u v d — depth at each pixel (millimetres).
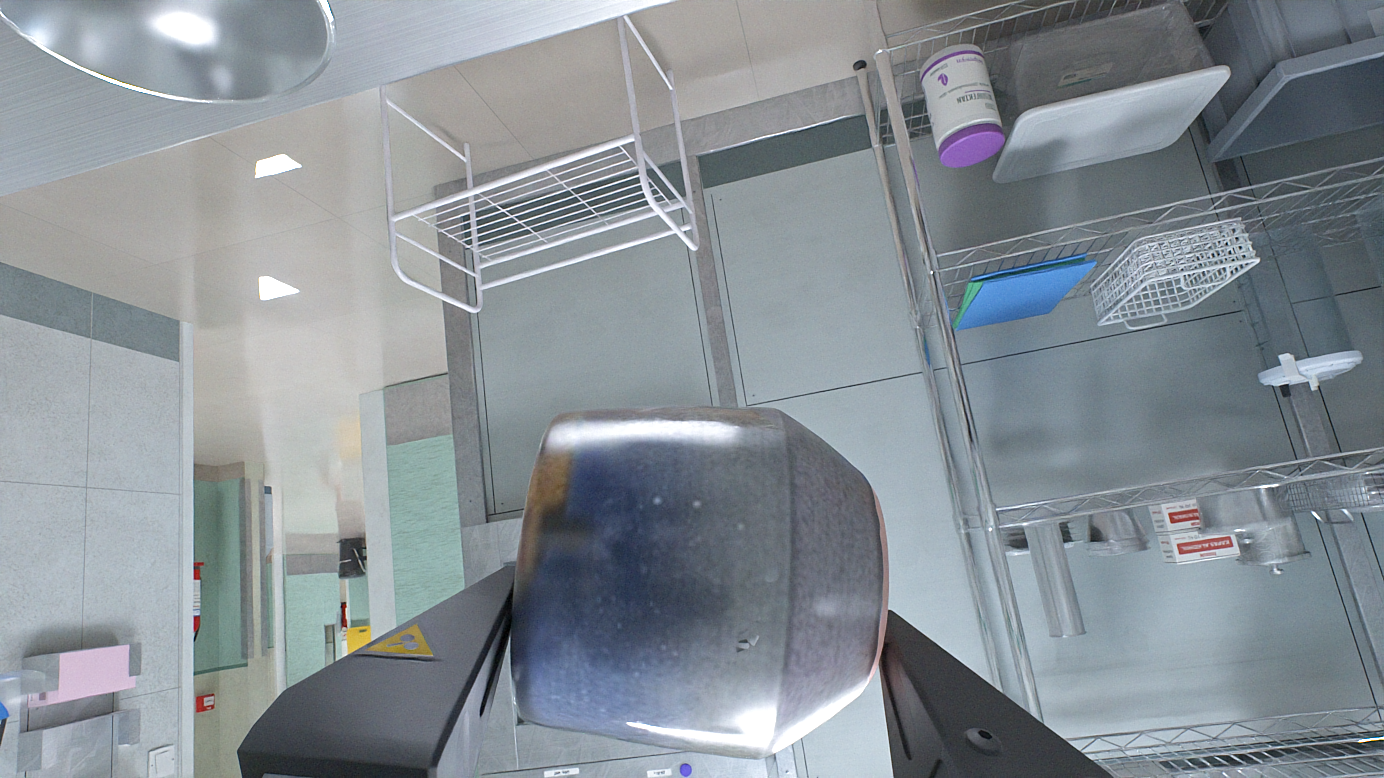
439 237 1941
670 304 1787
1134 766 1303
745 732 139
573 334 1825
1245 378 1501
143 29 231
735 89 1771
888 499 1600
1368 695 1362
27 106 288
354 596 10005
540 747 1524
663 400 1746
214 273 2266
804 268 1735
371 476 3587
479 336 1876
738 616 131
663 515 136
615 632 133
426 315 2835
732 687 134
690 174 1826
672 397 1743
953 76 1368
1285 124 1501
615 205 1865
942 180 1705
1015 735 126
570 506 139
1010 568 1526
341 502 6835
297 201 1955
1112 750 1394
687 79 1709
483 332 1877
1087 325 1582
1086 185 1636
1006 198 1668
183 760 2262
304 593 10726
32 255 2016
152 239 2028
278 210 1982
